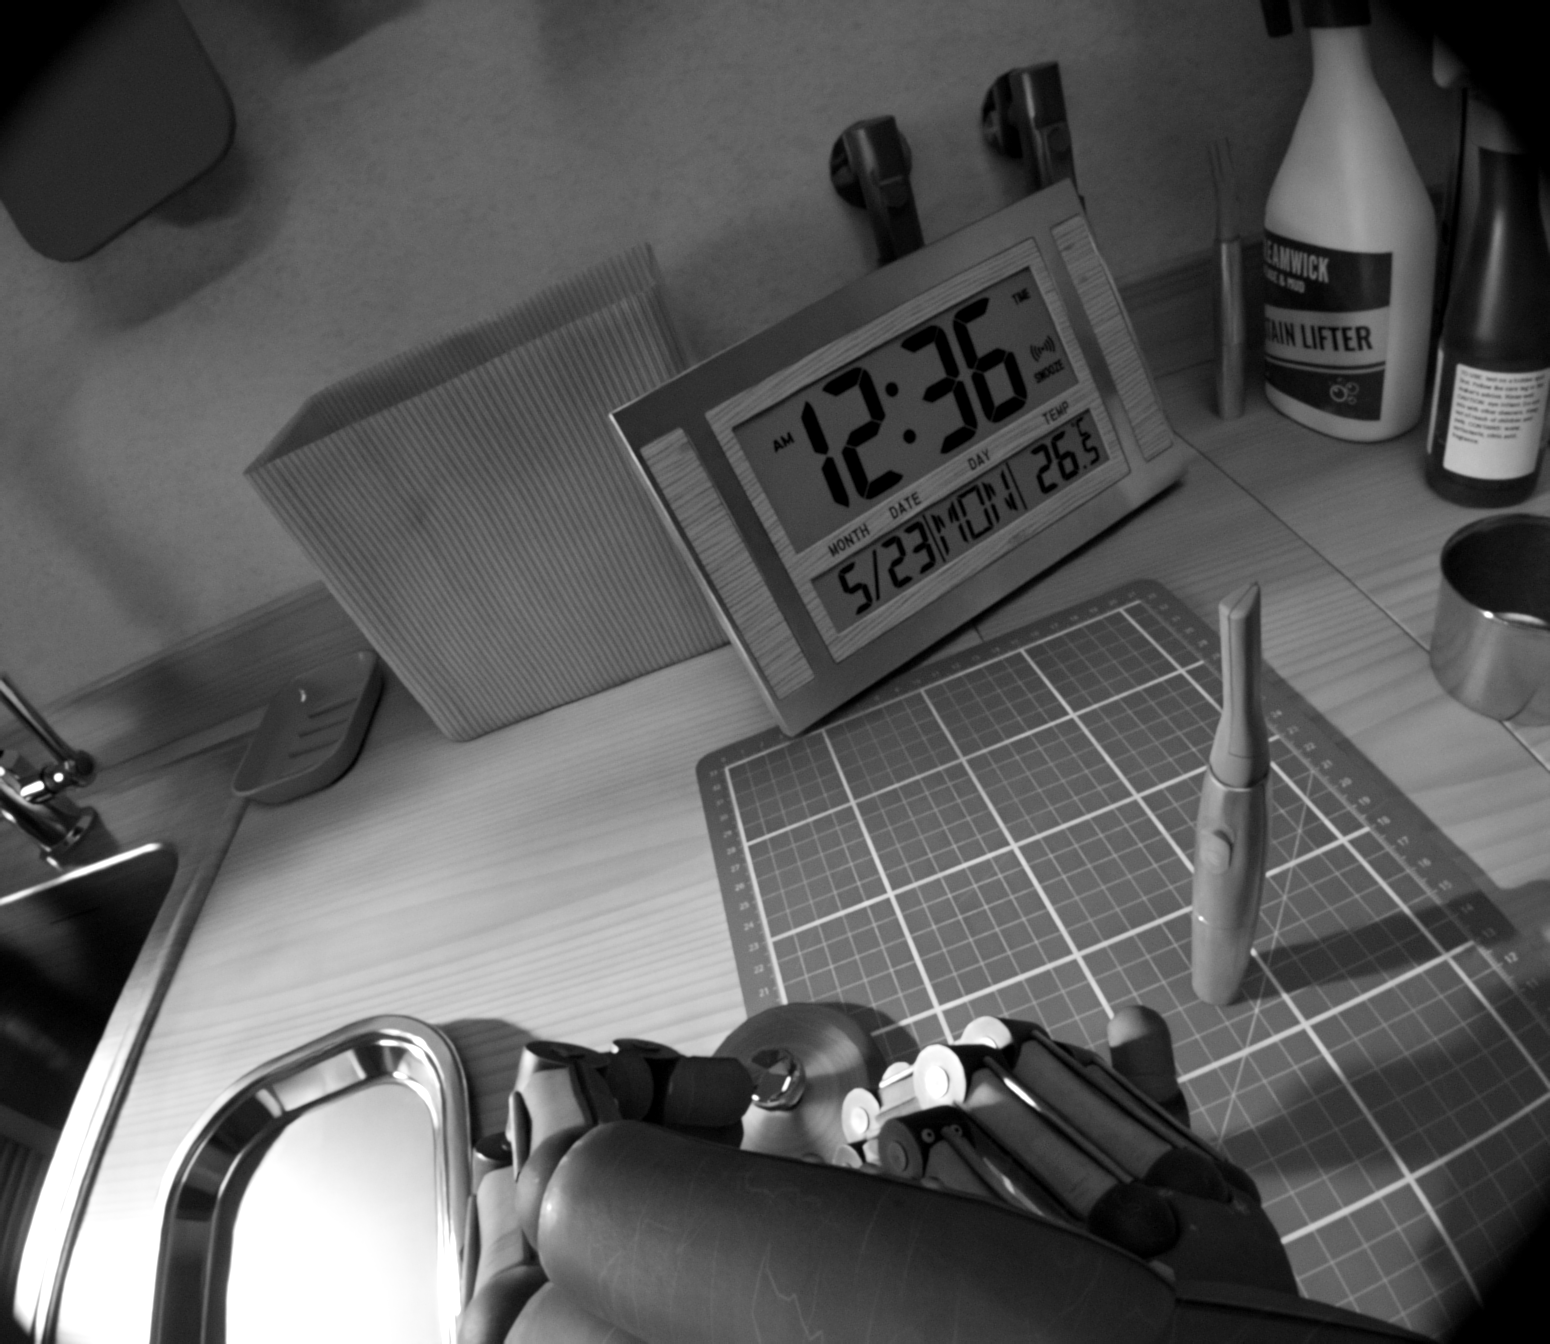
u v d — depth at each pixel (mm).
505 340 451
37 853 586
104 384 477
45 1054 630
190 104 360
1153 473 420
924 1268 66
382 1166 301
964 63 419
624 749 436
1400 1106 204
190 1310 272
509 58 400
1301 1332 55
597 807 410
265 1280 279
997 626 406
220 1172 317
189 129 368
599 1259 78
